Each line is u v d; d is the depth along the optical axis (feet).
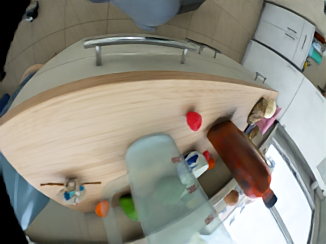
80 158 0.327
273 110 1.175
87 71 0.341
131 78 0.296
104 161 0.422
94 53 0.528
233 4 2.298
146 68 0.459
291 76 2.441
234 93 0.635
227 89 0.564
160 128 0.487
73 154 0.294
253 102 0.975
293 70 2.300
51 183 0.259
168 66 0.544
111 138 0.369
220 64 1.130
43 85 0.202
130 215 0.636
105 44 0.352
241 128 1.352
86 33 1.316
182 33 2.521
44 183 0.223
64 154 0.263
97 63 0.384
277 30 2.422
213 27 2.742
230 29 3.011
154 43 0.477
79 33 1.203
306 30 1.229
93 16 1.178
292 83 2.470
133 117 0.369
